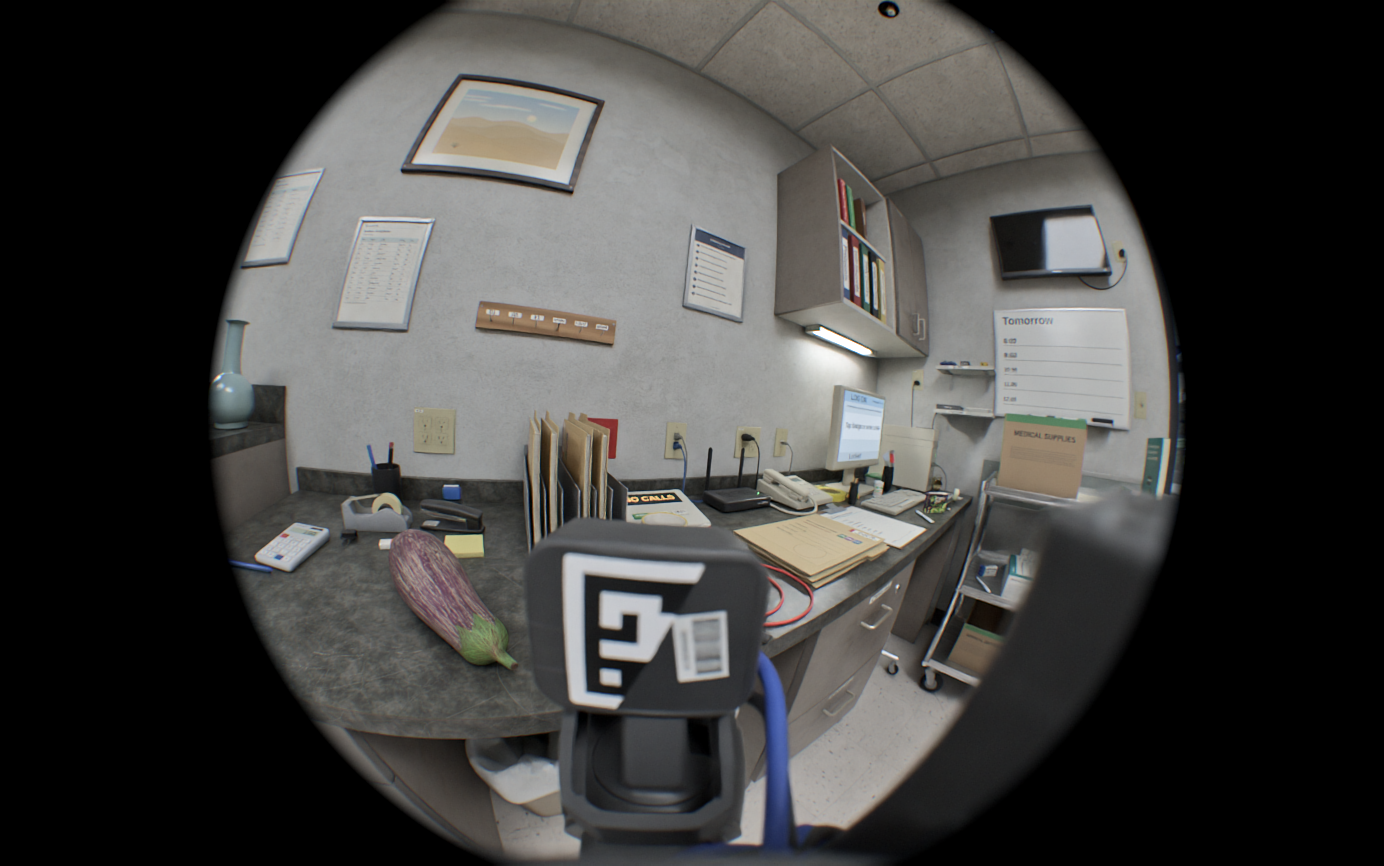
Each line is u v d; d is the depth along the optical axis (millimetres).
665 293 916
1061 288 711
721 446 1080
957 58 378
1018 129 523
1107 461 551
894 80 644
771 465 1221
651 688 54
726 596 59
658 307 909
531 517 550
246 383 204
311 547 230
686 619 57
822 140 1173
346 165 314
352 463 483
